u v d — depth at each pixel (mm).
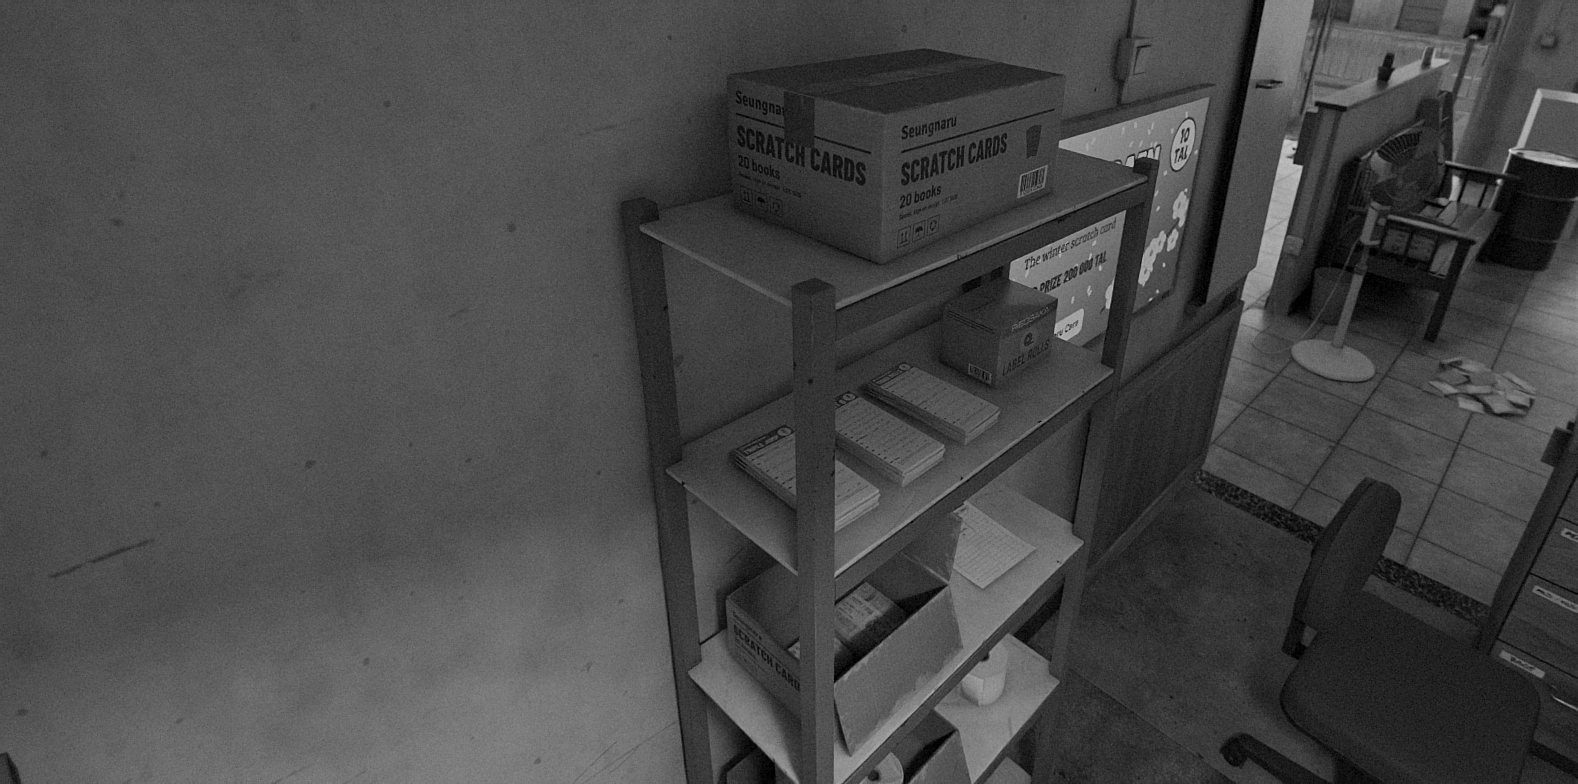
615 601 1118
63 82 557
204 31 610
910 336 1416
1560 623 1999
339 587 824
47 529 625
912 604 1321
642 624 1172
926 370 1316
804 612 914
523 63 798
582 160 877
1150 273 2152
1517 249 5461
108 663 684
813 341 750
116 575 672
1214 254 2447
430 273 795
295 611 797
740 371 1159
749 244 876
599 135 882
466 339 843
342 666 852
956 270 895
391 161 738
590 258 921
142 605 694
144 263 626
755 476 1038
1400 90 4987
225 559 735
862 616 1304
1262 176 2572
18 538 610
